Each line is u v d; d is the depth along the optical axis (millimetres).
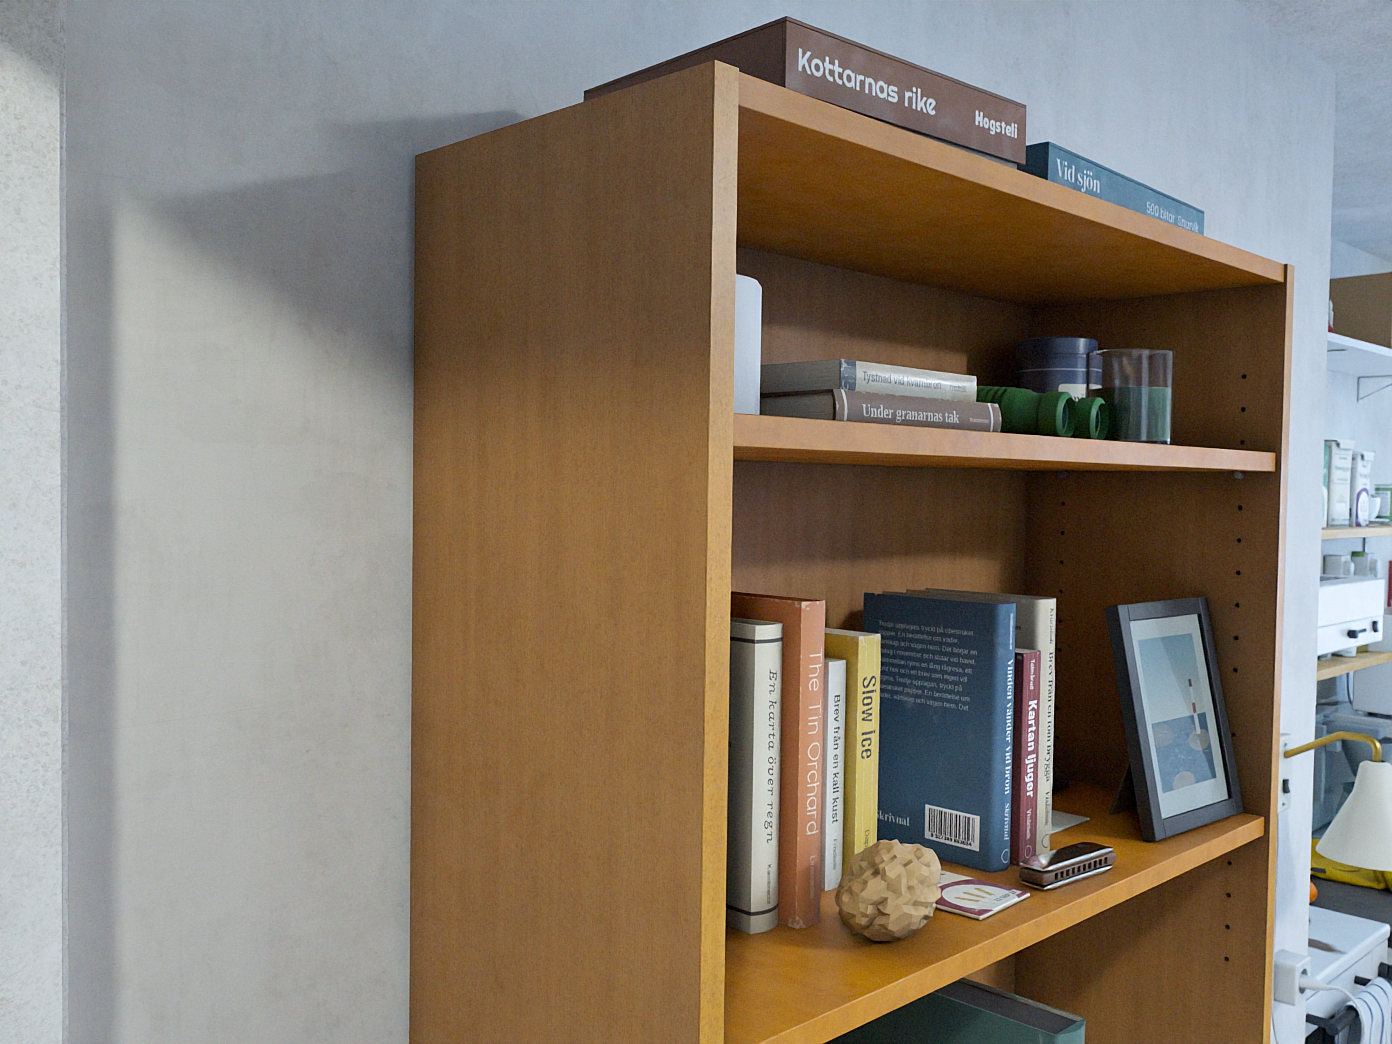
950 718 1055
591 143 719
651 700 690
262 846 801
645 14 1005
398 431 860
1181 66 1678
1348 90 2182
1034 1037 1000
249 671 791
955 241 1025
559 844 749
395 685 865
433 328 836
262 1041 806
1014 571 1389
